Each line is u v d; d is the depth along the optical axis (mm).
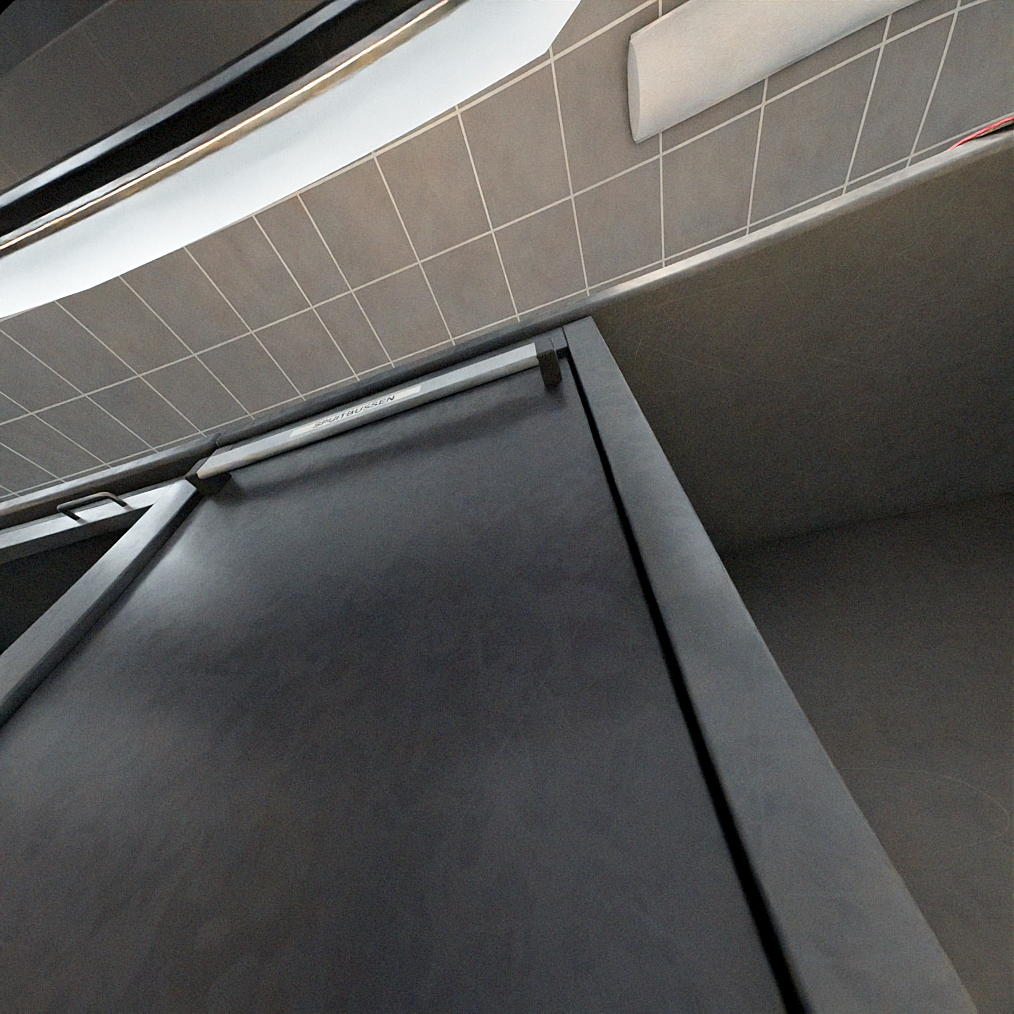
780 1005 138
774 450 742
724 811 181
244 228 2821
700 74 2273
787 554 897
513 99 2434
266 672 313
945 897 534
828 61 2420
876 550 843
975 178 483
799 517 875
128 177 331
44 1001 212
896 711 661
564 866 176
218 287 3066
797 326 585
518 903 173
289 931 195
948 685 666
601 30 2282
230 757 271
